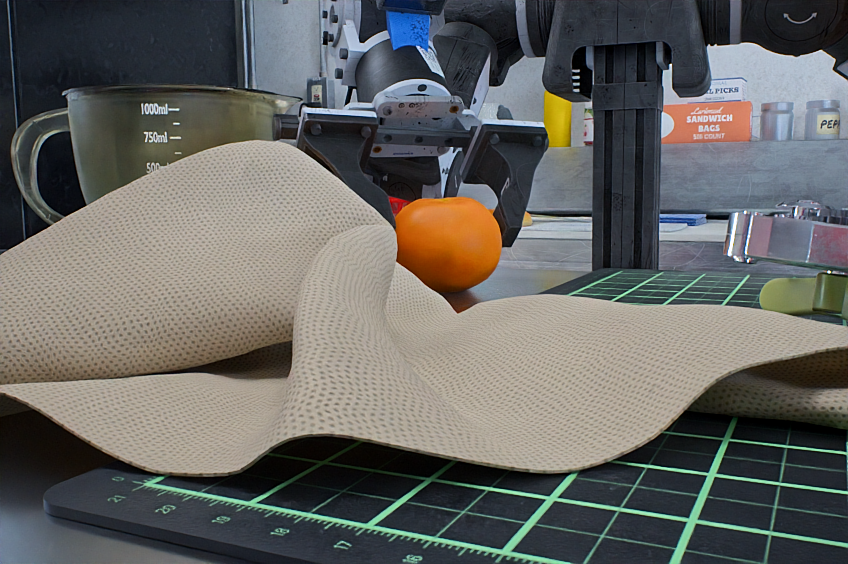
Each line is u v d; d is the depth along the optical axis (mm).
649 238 827
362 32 555
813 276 501
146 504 158
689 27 764
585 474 171
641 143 829
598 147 834
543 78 820
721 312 228
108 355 243
